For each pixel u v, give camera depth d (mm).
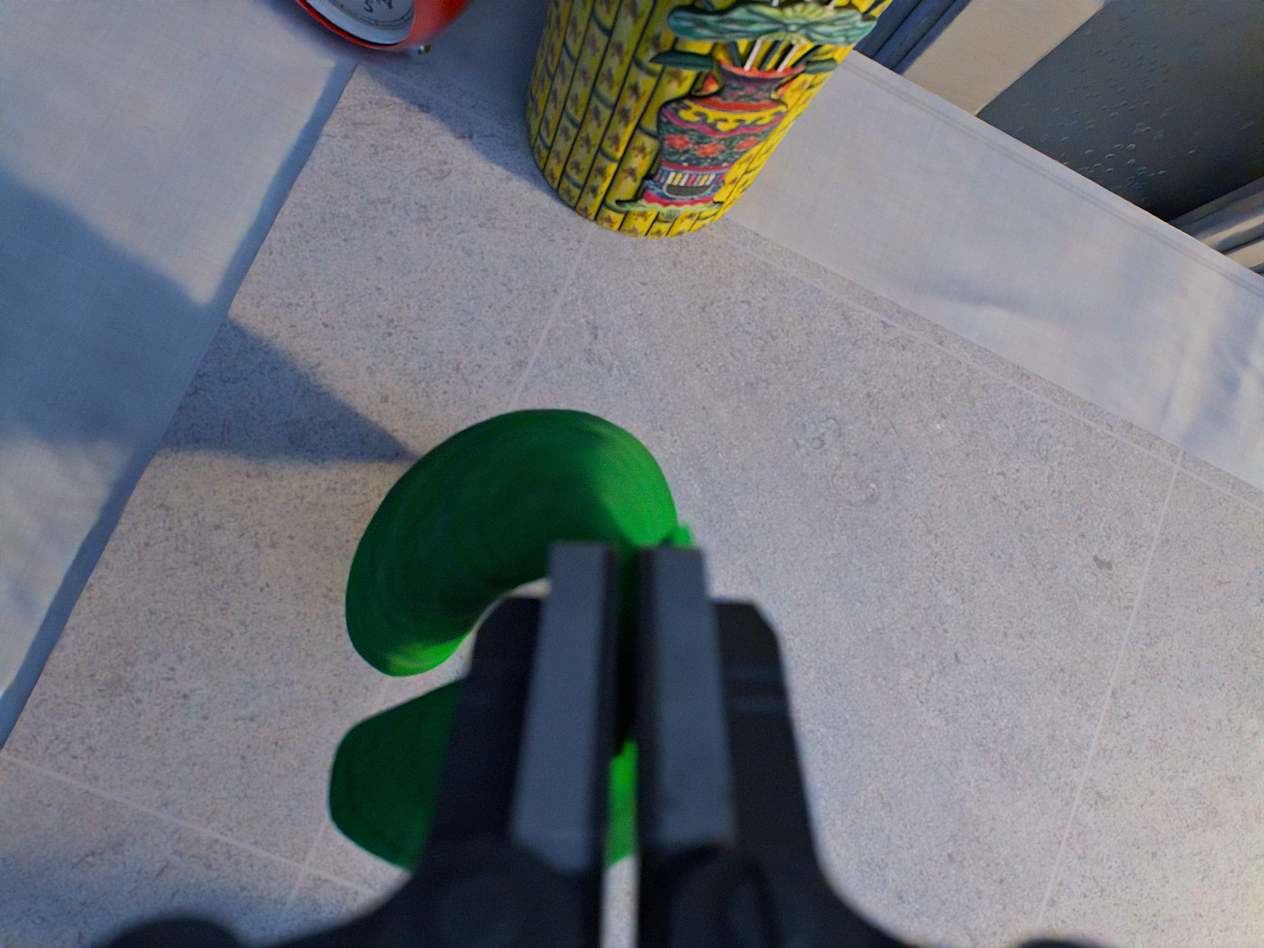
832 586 387
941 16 626
